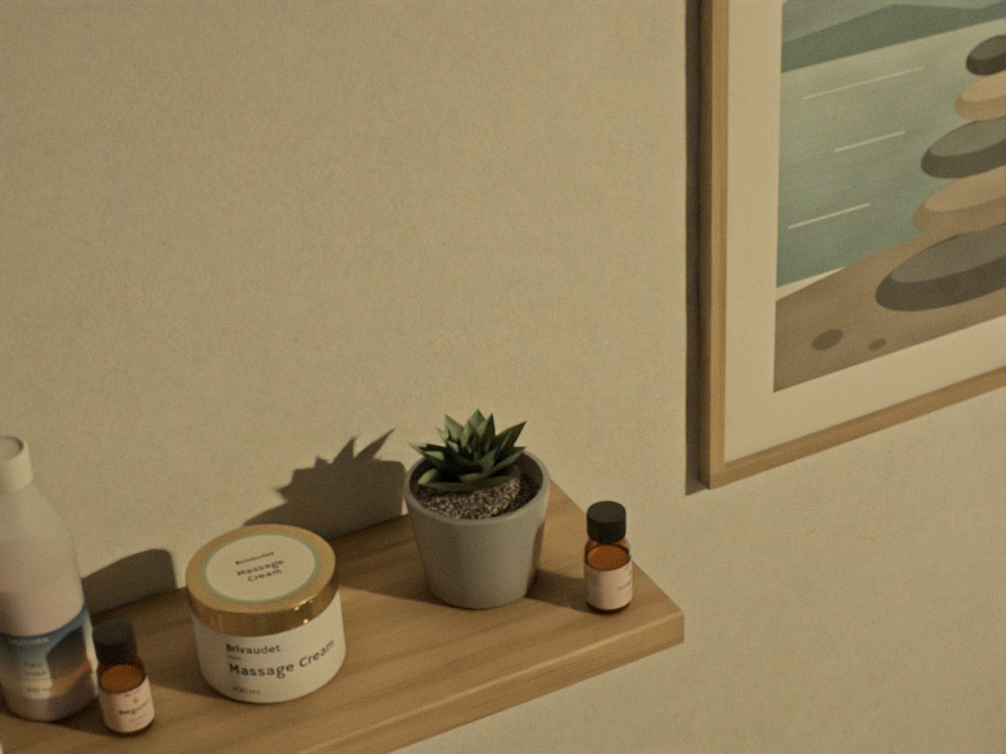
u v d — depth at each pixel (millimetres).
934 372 1656
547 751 1655
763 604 1699
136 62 1214
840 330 1582
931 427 1700
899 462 1700
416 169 1344
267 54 1254
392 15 1283
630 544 1593
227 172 1278
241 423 1368
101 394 1306
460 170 1361
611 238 1447
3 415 1278
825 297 1559
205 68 1238
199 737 1264
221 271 1308
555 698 1631
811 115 1471
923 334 1629
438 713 1289
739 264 1502
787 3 1414
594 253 1446
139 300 1289
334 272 1350
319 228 1329
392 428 1431
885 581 1761
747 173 1466
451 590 1358
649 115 1414
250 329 1338
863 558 1733
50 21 1176
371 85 1299
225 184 1281
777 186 1486
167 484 1362
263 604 1257
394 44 1293
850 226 1538
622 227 1448
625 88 1394
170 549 1387
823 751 1828
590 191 1420
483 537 1321
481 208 1383
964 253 1610
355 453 1425
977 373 1682
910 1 1467
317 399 1389
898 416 1644
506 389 1464
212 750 1253
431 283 1391
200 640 1287
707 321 1506
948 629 1835
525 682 1313
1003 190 1600
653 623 1347
